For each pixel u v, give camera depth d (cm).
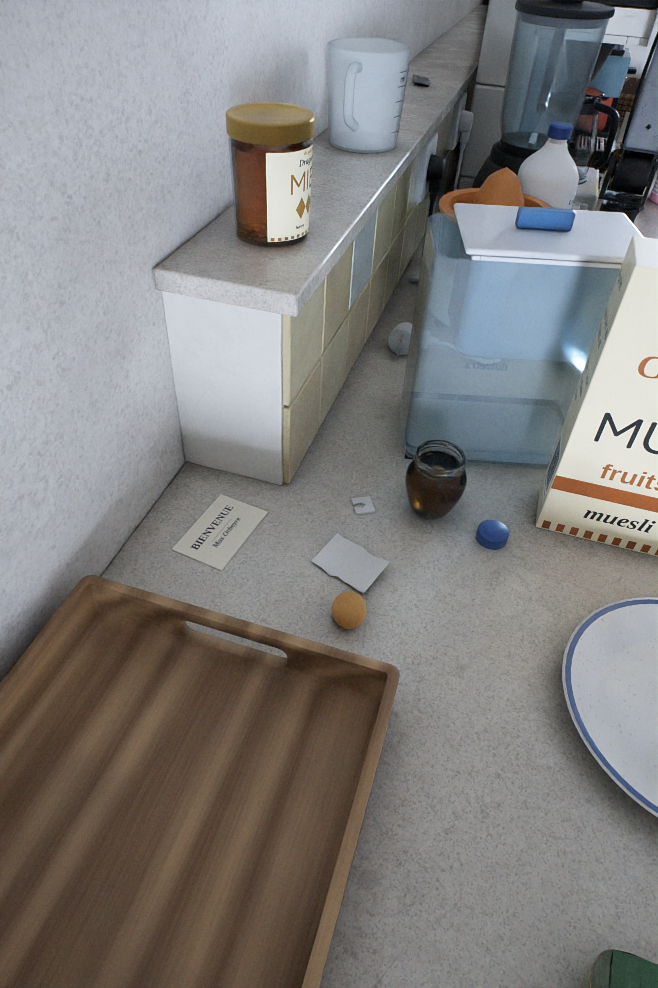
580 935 38.9
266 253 56.8
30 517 46.3
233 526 62.4
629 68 160.4
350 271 70.3
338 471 69.1
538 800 44.7
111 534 58.1
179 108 52.2
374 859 41.5
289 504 65.2
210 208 61.4
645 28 106.5
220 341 57.6
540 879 41.1
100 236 46.3
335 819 42.7
